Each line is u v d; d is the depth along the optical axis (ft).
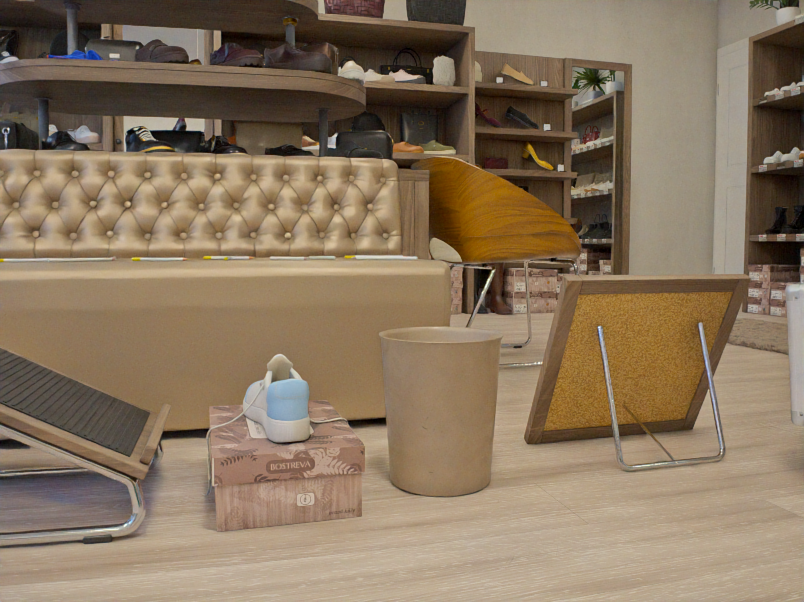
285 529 3.262
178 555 2.963
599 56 16.425
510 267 15.358
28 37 13.096
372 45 14.729
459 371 3.598
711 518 3.357
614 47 16.512
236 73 6.773
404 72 13.998
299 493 3.321
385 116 15.082
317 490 3.346
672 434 4.931
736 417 5.411
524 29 15.870
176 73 6.621
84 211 5.727
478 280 14.784
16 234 5.548
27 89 6.696
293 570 2.836
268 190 6.142
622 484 3.881
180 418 4.745
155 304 4.545
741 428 5.071
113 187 5.801
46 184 5.667
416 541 3.131
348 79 7.280
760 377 7.118
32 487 3.784
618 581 2.724
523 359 8.395
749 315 14.002
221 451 3.277
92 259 4.863
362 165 6.399
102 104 7.483
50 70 6.332
